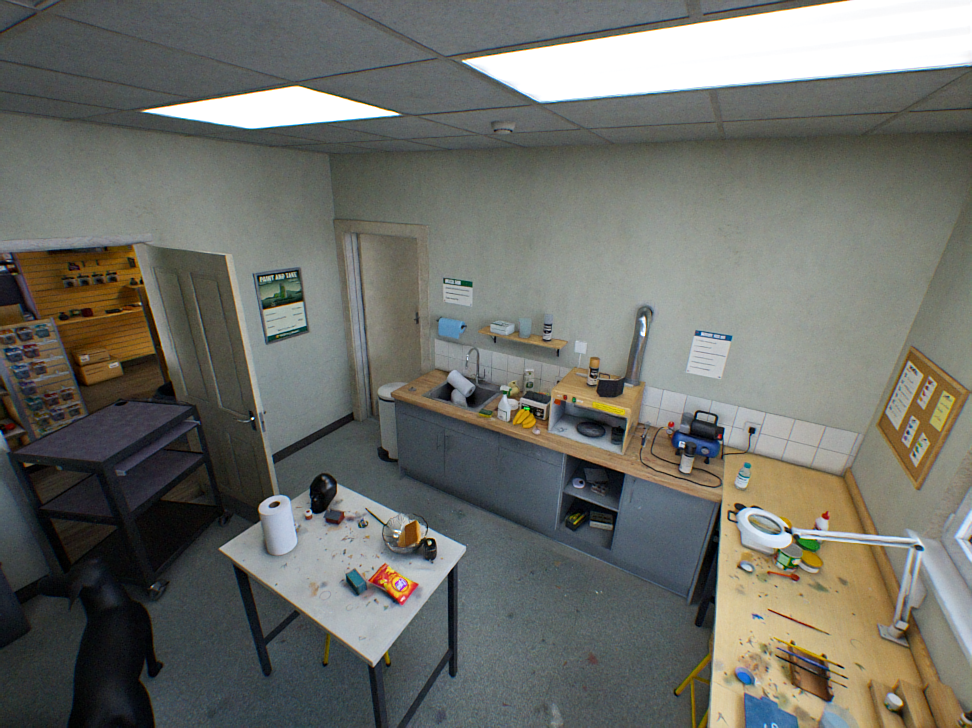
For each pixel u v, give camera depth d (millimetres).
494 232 3135
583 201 2738
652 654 2342
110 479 2199
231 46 1039
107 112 1981
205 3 805
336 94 1496
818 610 1642
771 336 2438
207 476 3261
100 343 5583
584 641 2401
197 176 2869
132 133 2520
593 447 2696
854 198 2073
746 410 2623
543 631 2451
